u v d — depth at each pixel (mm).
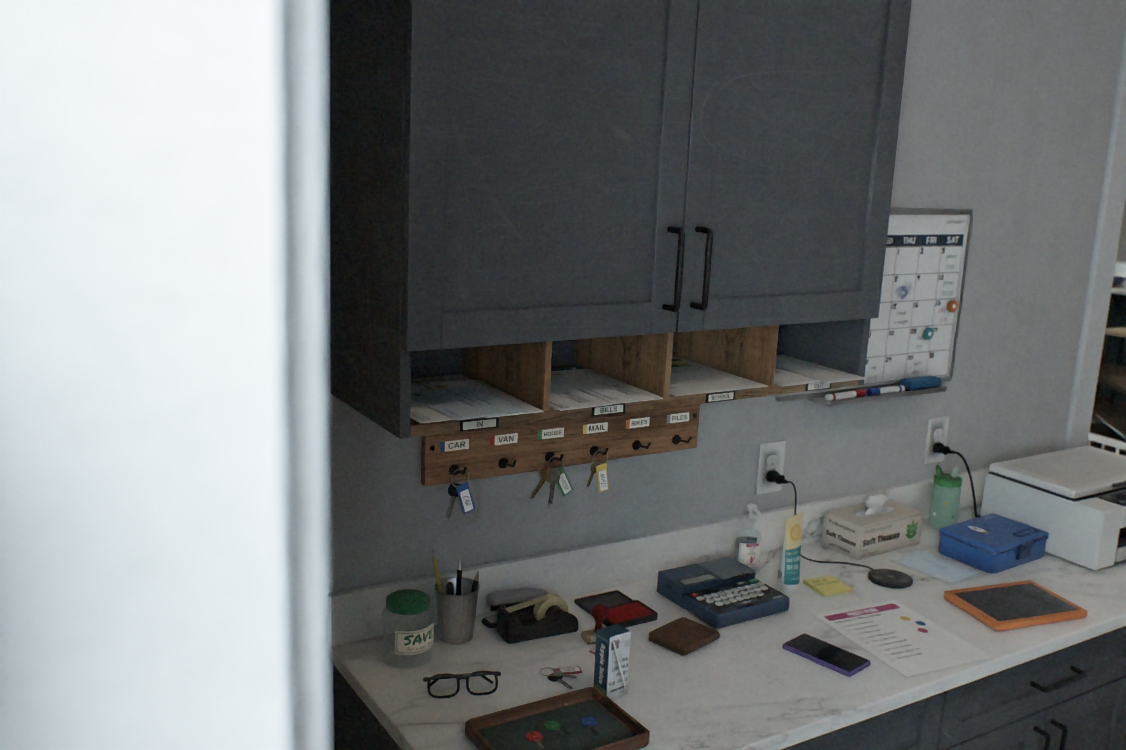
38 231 264
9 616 280
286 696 328
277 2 301
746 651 2017
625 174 1716
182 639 306
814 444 2546
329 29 1738
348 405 1899
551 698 1767
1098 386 7940
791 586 2284
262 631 319
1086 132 2845
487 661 1936
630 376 1953
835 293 2009
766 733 1735
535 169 1628
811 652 2002
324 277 1825
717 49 1746
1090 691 2299
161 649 304
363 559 1981
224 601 311
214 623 310
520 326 1664
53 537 281
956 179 2610
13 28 251
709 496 2403
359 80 1642
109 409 282
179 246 283
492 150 1584
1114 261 3006
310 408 333
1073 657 2243
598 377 1991
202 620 308
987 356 2823
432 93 1506
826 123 1918
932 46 2469
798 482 2545
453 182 1562
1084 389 3063
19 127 257
